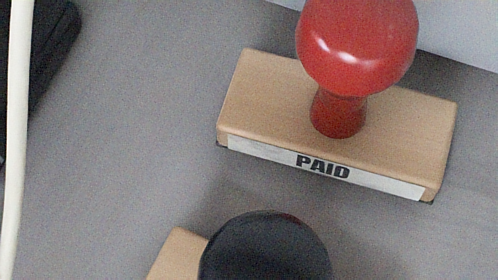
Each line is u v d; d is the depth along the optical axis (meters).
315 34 0.180
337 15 0.179
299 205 0.235
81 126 0.244
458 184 0.238
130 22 0.259
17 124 0.171
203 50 0.255
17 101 0.167
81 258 0.228
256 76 0.233
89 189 0.236
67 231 0.231
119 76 0.251
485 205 0.236
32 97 0.237
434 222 0.233
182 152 0.241
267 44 0.257
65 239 0.230
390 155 0.223
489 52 0.241
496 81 0.252
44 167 0.239
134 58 0.254
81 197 0.235
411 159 0.223
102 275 0.226
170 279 0.209
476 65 0.249
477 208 0.235
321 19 0.179
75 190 0.236
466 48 0.243
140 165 0.240
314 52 0.181
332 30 0.178
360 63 0.177
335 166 0.225
